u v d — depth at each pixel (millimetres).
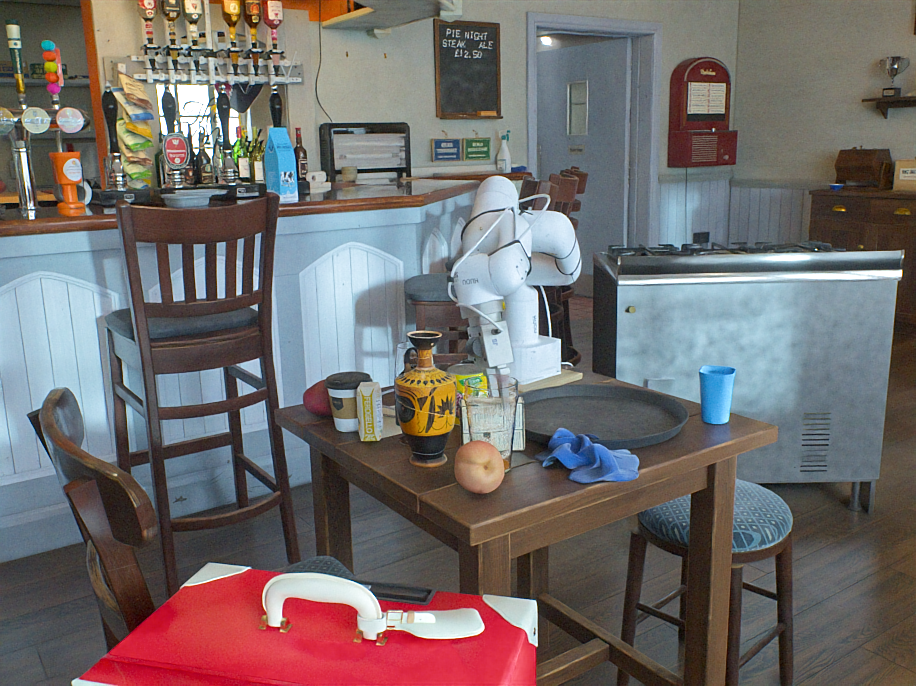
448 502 1276
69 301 2750
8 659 2211
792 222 6536
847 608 2350
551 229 1621
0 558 2731
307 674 873
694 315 2770
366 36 4911
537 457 1445
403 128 4992
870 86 5885
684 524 1816
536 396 1753
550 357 1890
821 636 2222
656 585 2496
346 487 1761
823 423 2941
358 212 3235
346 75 4882
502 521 1226
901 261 2698
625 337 2791
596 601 2418
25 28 6539
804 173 6392
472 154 5416
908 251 5395
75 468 1079
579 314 6423
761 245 3219
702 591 1647
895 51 5711
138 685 862
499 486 1331
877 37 5796
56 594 2531
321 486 1736
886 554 2645
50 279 2706
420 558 2695
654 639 2227
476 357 1472
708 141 6413
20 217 2681
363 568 2640
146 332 2351
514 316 1856
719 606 1654
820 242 3212
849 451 2864
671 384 2805
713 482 1584
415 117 5184
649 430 1553
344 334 3340
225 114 3392
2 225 2549
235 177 3450
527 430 1511
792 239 6557
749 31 6598
